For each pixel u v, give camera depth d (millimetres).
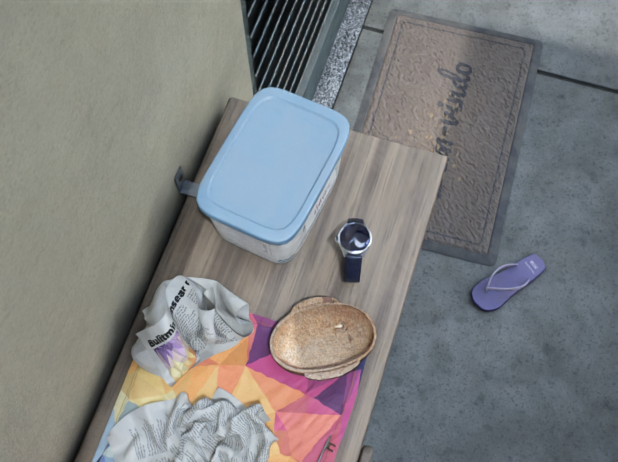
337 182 1142
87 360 988
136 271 1066
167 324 990
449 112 2106
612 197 2015
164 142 1033
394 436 1801
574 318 1897
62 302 873
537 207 2008
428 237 1971
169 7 928
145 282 1112
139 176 984
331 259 1097
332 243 1106
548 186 2029
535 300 1916
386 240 1107
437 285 1935
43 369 874
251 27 1502
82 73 772
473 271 1947
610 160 2054
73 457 1035
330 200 1131
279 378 1036
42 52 693
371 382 1032
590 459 1774
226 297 1032
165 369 1019
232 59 1208
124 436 1003
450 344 1879
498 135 2076
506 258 1958
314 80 2085
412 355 1871
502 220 1993
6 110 665
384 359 1043
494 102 2115
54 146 760
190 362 1018
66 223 829
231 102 1195
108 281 982
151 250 1100
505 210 2003
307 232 1094
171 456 999
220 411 985
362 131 2090
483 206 2000
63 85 744
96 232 907
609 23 2214
